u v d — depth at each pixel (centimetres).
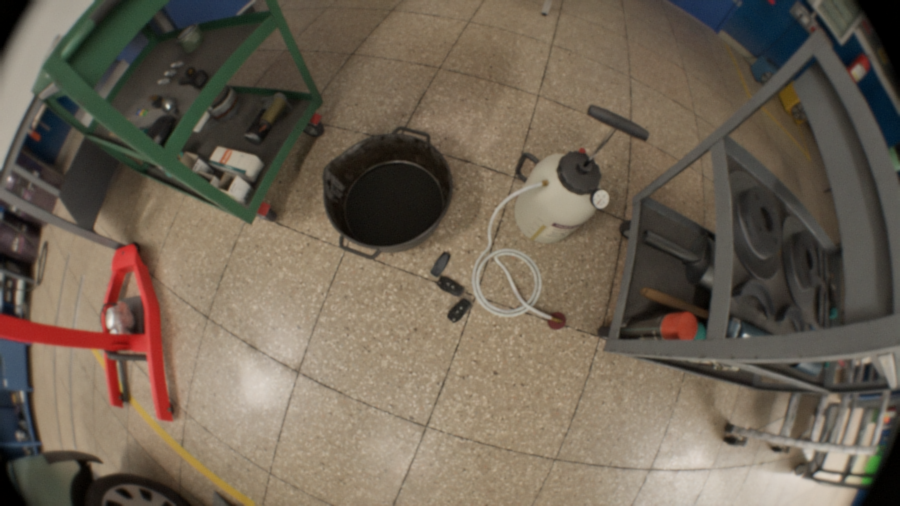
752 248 37.2
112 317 63.7
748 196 36.8
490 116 99.0
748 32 107.9
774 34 86.7
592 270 86.1
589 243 88.2
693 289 71.0
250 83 106.1
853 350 7.3
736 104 110.8
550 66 106.6
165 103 42.8
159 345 75.0
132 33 20.3
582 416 75.7
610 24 119.2
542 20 116.0
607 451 72.4
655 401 75.7
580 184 60.8
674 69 112.6
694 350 36.5
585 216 67.1
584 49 111.0
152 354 70.2
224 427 72.8
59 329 36.5
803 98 17.6
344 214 89.2
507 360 80.1
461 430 75.3
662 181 62.1
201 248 87.4
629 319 65.9
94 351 74.5
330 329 81.8
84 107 17.4
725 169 38.4
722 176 39.2
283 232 88.7
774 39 90.8
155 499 49.1
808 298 34.7
